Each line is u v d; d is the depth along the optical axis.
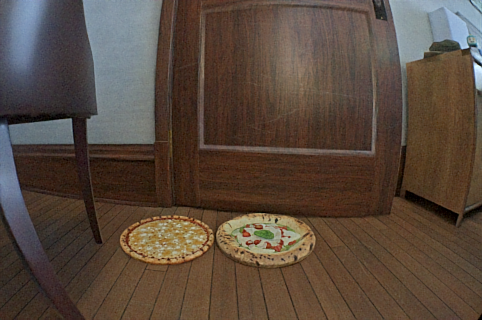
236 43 0.779
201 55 0.806
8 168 0.143
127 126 0.858
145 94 0.844
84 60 0.250
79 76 0.239
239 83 0.797
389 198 0.700
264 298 0.389
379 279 0.382
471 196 0.471
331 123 0.739
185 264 0.511
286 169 0.784
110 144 0.859
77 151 0.474
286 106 0.769
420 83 0.724
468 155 0.465
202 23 0.787
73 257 0.448
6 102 0.127
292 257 0.508
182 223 0.729
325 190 0.760
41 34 0.144
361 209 0.734
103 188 0.870
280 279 0.451
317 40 0.709
